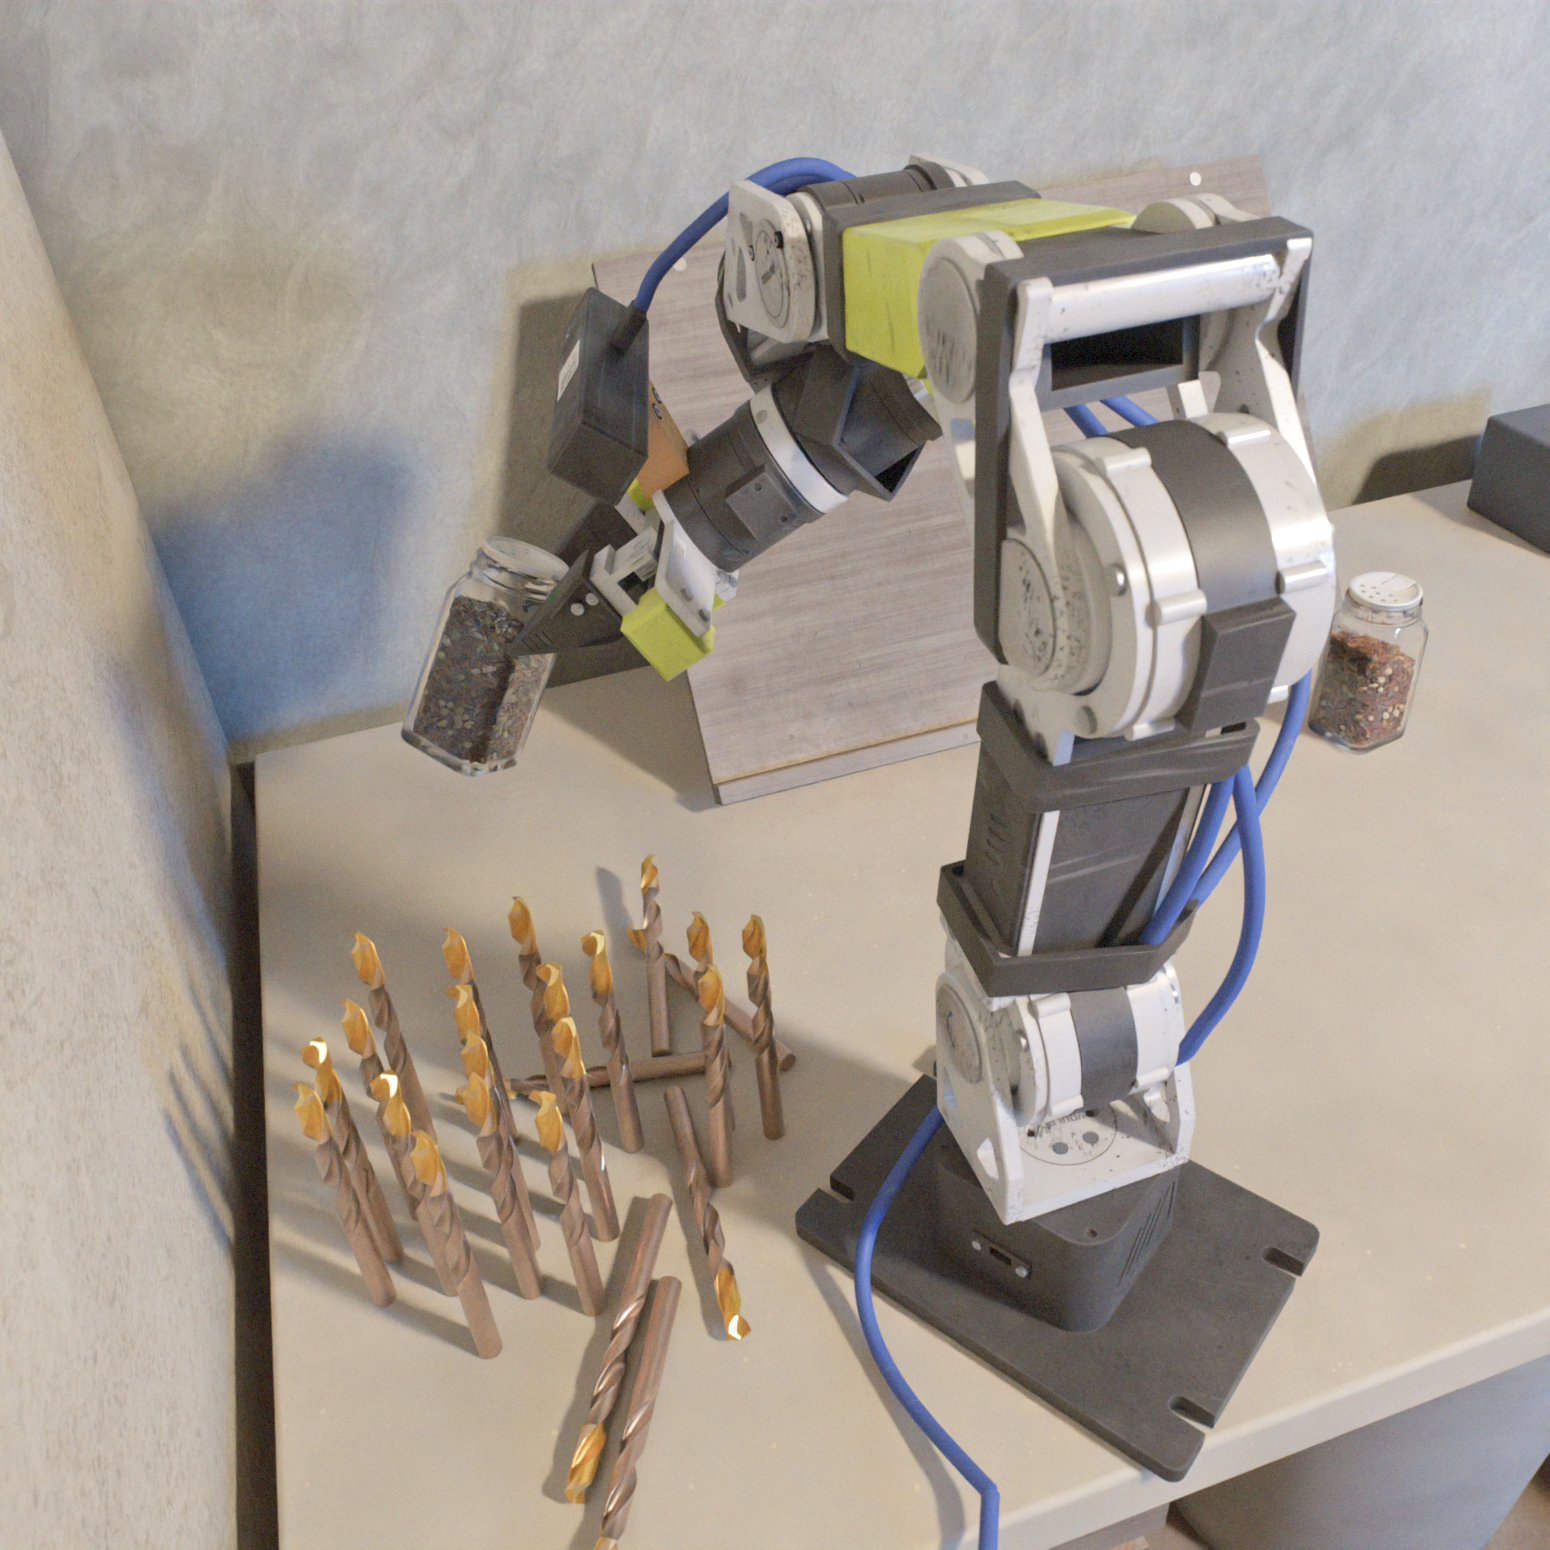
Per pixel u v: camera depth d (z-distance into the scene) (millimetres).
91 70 725
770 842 810
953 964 530
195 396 830
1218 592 335
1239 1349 531
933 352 376
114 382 811
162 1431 476
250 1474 570
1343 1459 1017
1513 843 767
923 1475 510
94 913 547
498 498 924
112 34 719
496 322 861
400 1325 574
